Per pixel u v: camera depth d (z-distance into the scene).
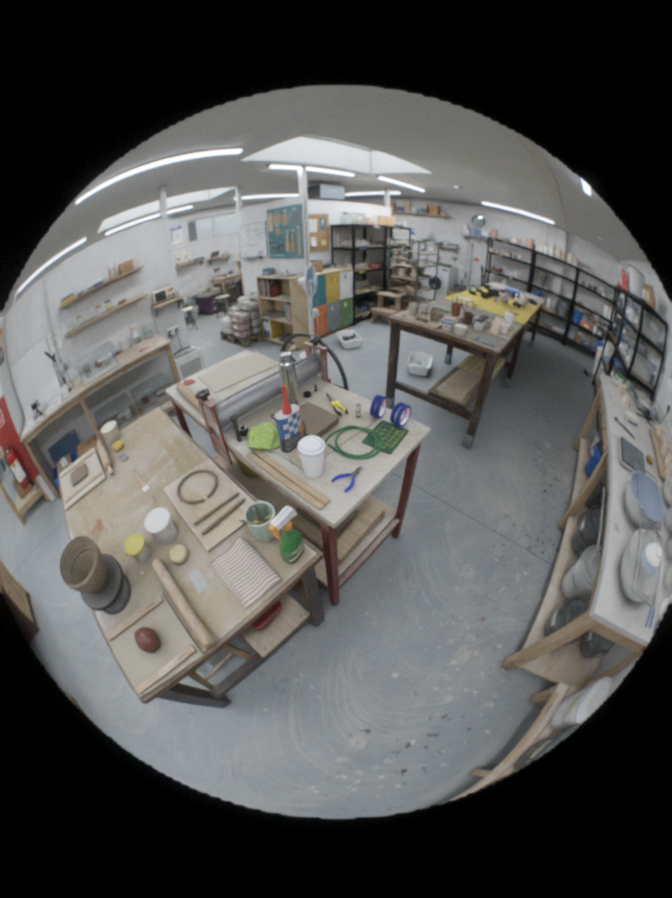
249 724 0.989
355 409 1.376
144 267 2.258
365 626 1.432
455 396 2.329
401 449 1.174
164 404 2.828
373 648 1.336
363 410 1.372
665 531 0.689
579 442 2.326
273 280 3.596
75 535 0.920
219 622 0.750
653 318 1.435
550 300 4.441
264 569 0.868
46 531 1.714
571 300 4.057
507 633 1.300
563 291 4.358
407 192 4.544
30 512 1.833
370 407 1.275
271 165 2.130
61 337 1.848
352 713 1.066
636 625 0.450
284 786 0.675
